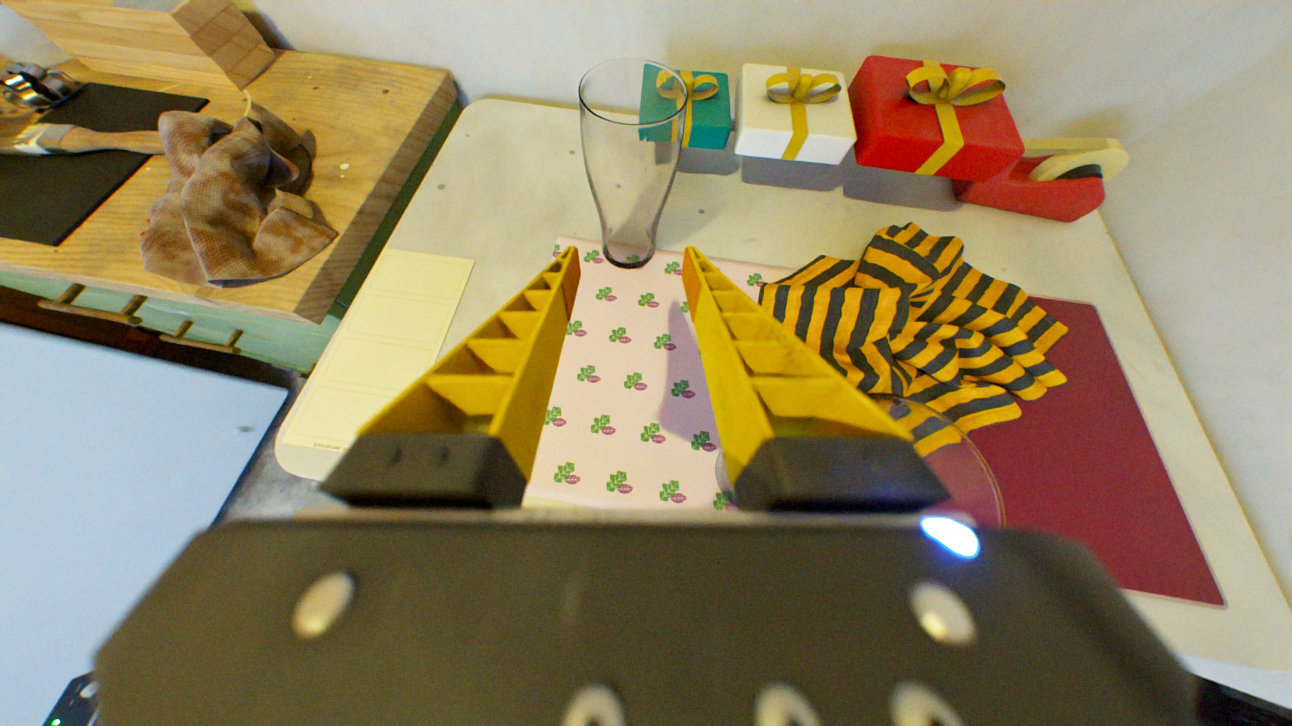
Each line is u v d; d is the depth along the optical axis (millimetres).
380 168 357
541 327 90
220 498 872
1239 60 301
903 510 58
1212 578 239
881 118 279
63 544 634
